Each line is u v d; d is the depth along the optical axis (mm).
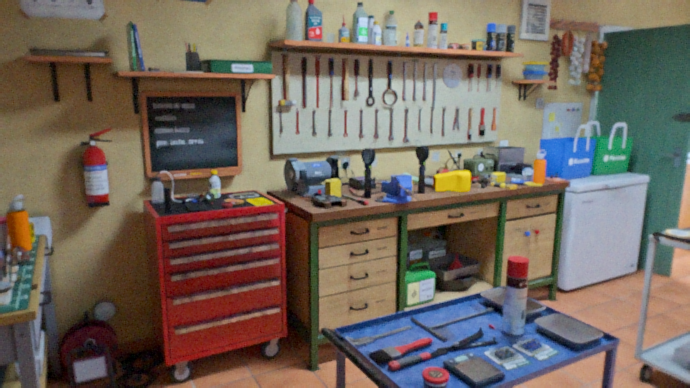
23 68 2416
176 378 2600
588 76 4429
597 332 1503
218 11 2806
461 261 3562
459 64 3651
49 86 2480
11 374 2244
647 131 4166
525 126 4157
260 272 2683
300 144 3151
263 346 2822
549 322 1600
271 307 2743
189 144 2852
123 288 2826
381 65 3333
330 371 2737
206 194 2737
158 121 2749
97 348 2487
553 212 3561
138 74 2420
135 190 2763
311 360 2732
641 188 4003
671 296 3764
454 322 1613
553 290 3652
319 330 2746
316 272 2642
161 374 2701
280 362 2825
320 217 2560
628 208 3965
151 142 2751
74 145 2580
